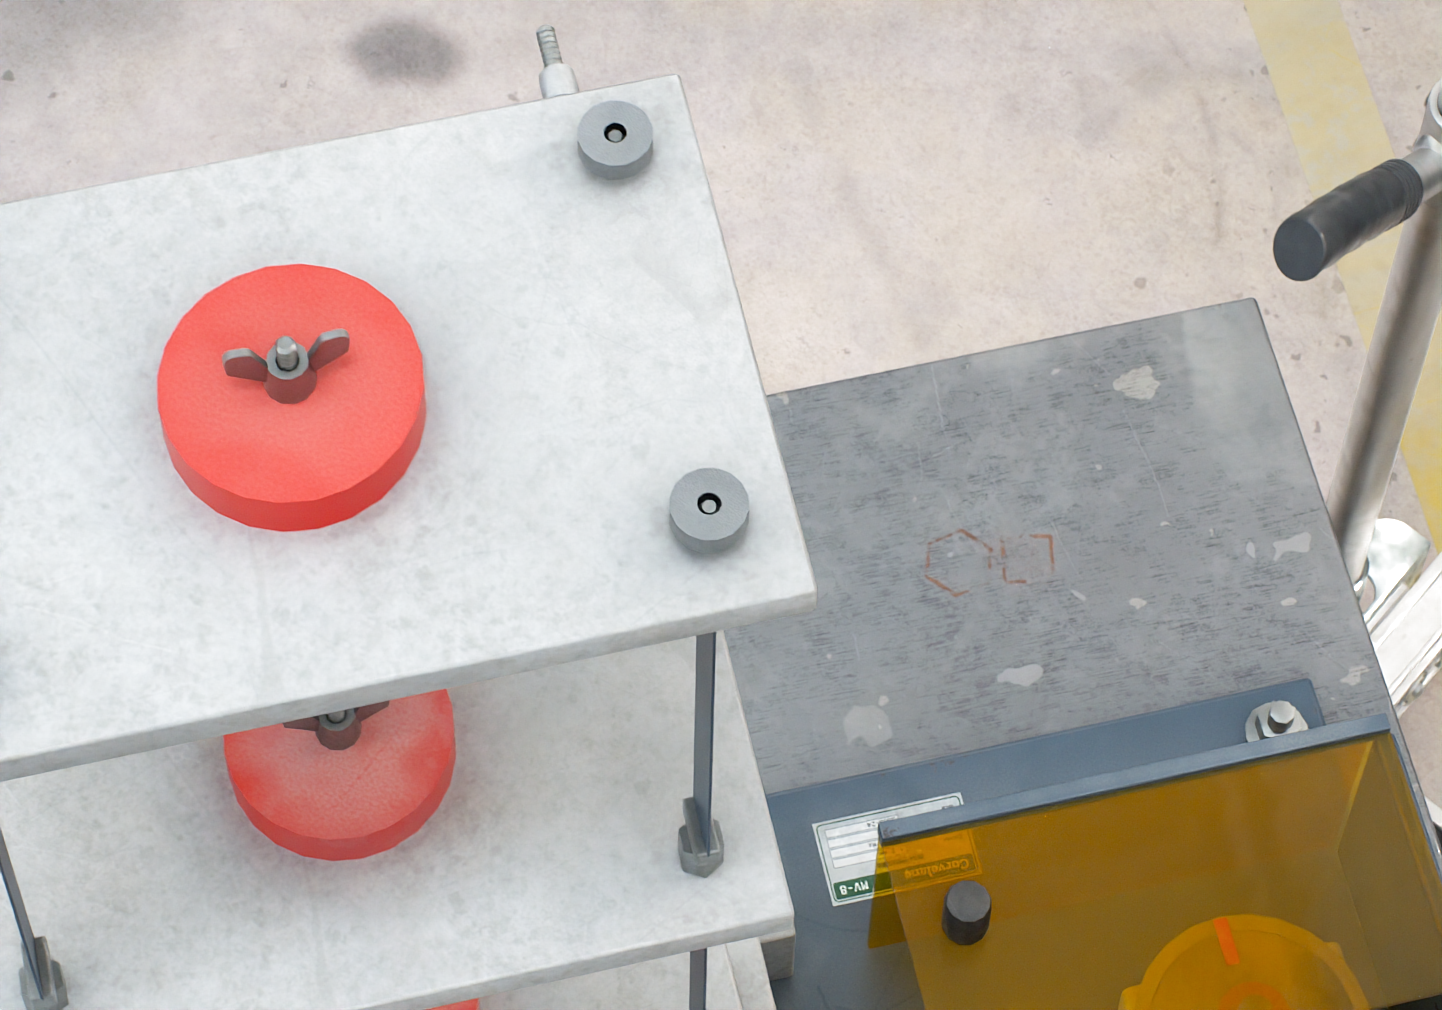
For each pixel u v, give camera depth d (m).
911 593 1.910
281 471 1.094
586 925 1.265
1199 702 1.861
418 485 1.110
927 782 1.839
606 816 1.284
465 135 1.167
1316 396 2.859
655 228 1.152
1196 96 2.985
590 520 1.105
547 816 1.283
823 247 2.916
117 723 1.073
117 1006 1.250
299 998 1.252
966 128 2.968
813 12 3.018
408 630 1.088
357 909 1.267
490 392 1.124
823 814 1.831
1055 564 1.918
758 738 1.872
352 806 1.267
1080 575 1.916
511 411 1.122
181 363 1.110
